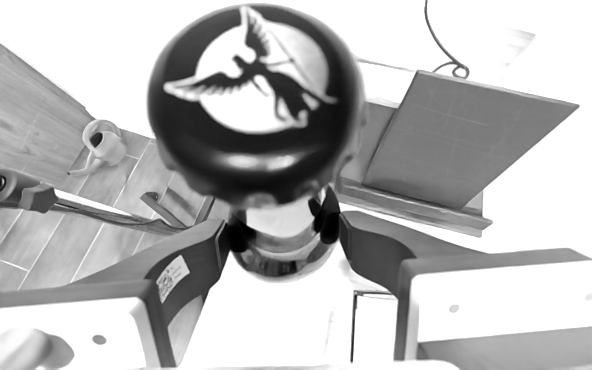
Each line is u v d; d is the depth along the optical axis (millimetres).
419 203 232
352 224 107
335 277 238
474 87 158
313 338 222
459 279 51
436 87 164
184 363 215
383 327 225
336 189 257
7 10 665
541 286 51
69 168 1218
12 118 949
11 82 915
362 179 260
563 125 292
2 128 929
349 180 255
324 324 226
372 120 282
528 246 249
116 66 759
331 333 223
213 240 103
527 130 171
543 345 51
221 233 112
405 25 316
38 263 1085
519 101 158
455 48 326
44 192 360
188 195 1186
